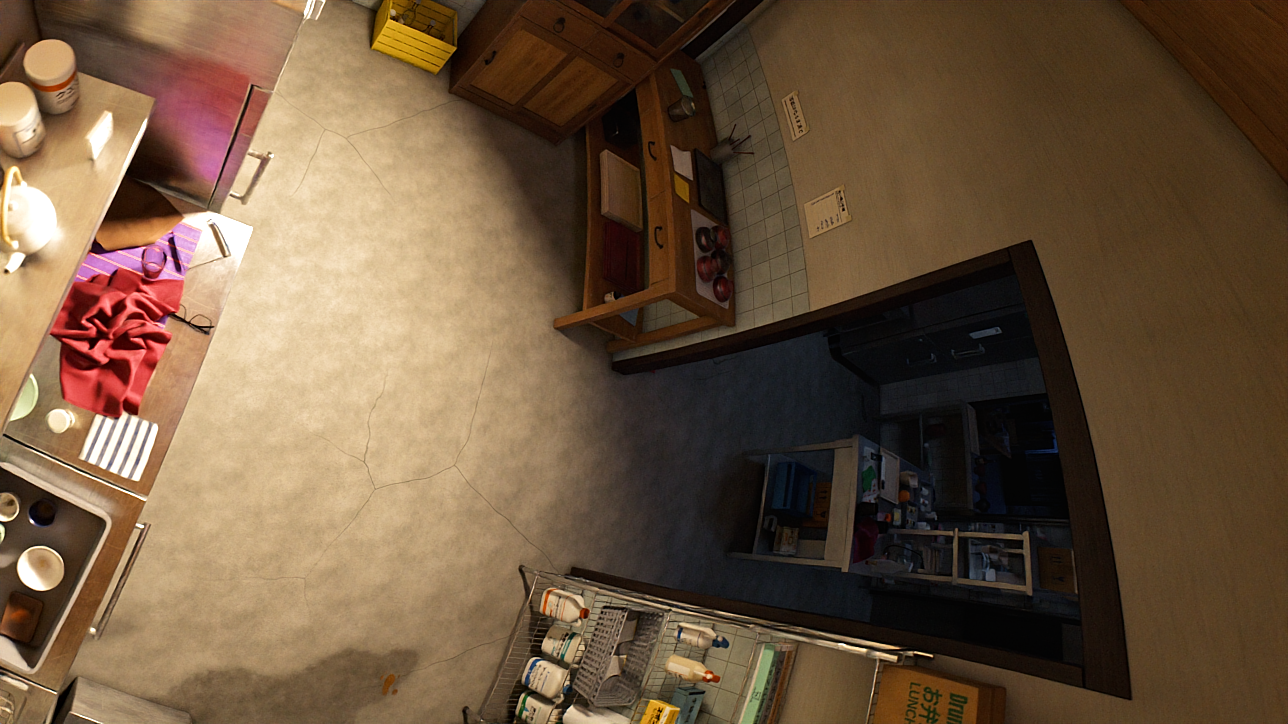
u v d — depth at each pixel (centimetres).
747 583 145.5
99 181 93.3
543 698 126.5
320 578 176.7
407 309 219.3
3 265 87.2
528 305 219.5
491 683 150.9
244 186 240.4
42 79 87.5
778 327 110.8
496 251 229.9
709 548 160.5
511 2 207.1
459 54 262.3
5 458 123.5
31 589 110.8
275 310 219.1
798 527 137.6
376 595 172.7
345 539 182.6
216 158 124.5
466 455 194.0
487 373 207.6
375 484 191.0
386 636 165.2
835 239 91.2
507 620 162.9
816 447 127.0
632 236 204.9
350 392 205.9
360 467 193.9
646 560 164.8
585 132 259.3
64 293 85.9
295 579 176.8
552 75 216.7
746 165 146.5
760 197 135.1
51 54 89.0
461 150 250.8
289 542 182.8
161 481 192.6
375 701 153.2
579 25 184.7
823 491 131.9
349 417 201.9
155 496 190.3
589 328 214.3
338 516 186.4
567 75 214.6
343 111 257.2
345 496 189.5
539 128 250.4
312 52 271.0
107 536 116.7
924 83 54.3
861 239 79.0
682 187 157.0
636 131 235.2
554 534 176.8
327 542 182.4
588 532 175.2
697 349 152.4
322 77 264.8
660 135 169.6
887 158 70.3
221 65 93.0
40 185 92.8
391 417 201.5
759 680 47.1
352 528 184.3
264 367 210.0
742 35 154.7
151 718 143.7
